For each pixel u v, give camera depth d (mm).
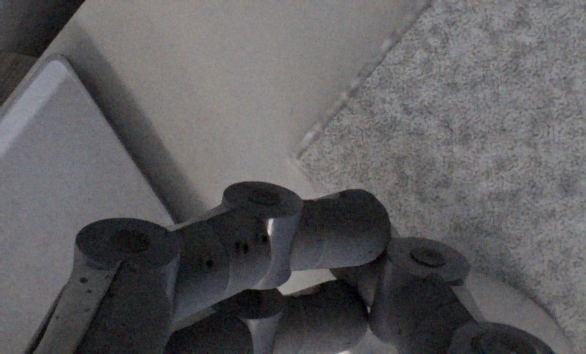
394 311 151
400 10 586
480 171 554
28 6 797
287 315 158
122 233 127
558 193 527
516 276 542
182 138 686
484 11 551
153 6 700
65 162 754
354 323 163
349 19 607
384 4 593
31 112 771
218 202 669
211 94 671
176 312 129
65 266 756
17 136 785
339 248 153
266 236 141
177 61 688
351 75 607
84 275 117
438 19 568
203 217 144
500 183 547
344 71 610
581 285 519
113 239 124
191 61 680
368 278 163
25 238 784
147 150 705
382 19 594
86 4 740
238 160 658
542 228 532
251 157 652
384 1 593
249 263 139
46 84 752
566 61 523
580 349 519
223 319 149
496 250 549
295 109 631
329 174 613
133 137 713
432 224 572
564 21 523
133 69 712
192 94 680
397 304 151
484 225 553
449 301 144
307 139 622
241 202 148
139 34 708
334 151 610
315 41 622
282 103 637
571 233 523
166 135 695
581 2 517
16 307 793
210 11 670
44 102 765
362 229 154
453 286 152
